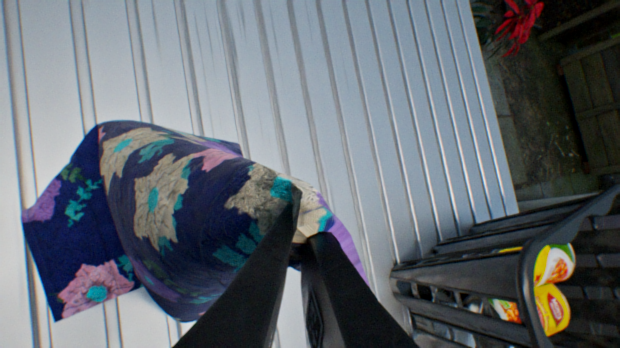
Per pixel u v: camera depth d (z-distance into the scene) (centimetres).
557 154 249.0
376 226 43.0
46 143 27.4
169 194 14.4
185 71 35.4
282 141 38.9
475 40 62.6
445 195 50.8
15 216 25.7
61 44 29.2
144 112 32.7
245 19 38.7
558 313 43.0
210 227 12.2
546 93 257.3
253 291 6.5
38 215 25.2
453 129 55.3
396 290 41.5
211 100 35.0
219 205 11.9
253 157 36.2
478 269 31.4
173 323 30.8
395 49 50.9
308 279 8.4
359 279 7.2
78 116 28.8
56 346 25.5
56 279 25.8
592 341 45.3
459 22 61.0
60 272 26.0
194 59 34.9
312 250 8.0
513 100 230.7
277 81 39.4
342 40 45.7
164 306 24.1
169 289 19.1
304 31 42.7
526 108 237.8
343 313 6.3
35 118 27.3
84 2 30.6
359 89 46.9
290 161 38.4
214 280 15.6
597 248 43.0
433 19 57.1
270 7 40.8
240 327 5.7
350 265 7.6
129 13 33.6
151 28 33.2
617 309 42.9
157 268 17.4
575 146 266.3
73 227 26.7
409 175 47.6
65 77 28.9
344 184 41.7
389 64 49.6
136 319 28.4
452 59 57.9
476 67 61.2
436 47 56.5
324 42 45.2
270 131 37.8
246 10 39.0
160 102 32.4
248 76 37.6
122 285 28.0
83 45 31.1
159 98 32.4
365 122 46.6
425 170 49.8
